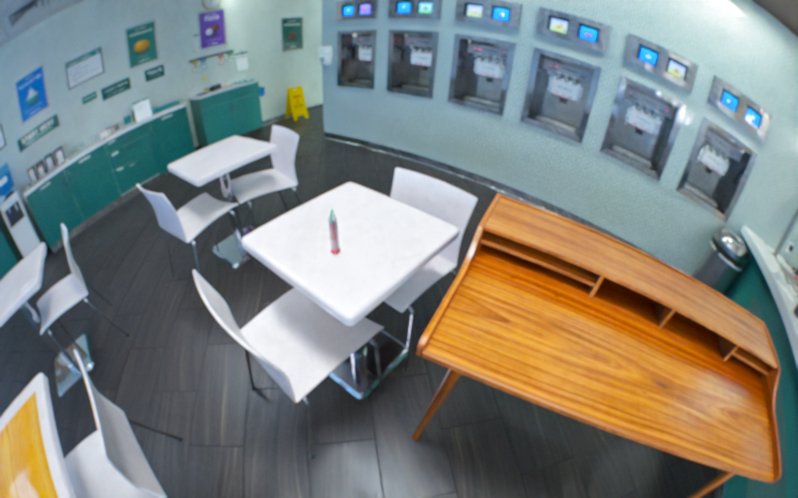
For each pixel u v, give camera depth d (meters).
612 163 2.219
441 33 2.322
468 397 1.511
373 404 1.461
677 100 1.502
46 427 0.447
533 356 0.789
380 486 1.192
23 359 1.226
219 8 2.649
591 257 0.935
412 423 1.405
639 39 1.372
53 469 0.380
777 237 1.348
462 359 0.775
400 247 1.046
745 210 1.524
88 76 1.750
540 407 1.475
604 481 1.178
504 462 1.279
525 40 1.975
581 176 2.478
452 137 3.028
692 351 0.809
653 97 1.779
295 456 1.249
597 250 0.969
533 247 0.961
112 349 1.485
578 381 0.736
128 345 1.526
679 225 2.081
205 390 1.414
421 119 3.090
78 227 2.380
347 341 1.146
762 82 0.791
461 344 0.806
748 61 0.785
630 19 1.313
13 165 1.349
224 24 2.895
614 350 0.809
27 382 1.120
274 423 1.346
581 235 1.025
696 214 1.911
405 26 2.437
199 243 2.254
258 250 1.005
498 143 2.783
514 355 0.789
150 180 3.053
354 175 3.127
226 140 1.881
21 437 0.381
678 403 0.674
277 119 4.777
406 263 0.991
